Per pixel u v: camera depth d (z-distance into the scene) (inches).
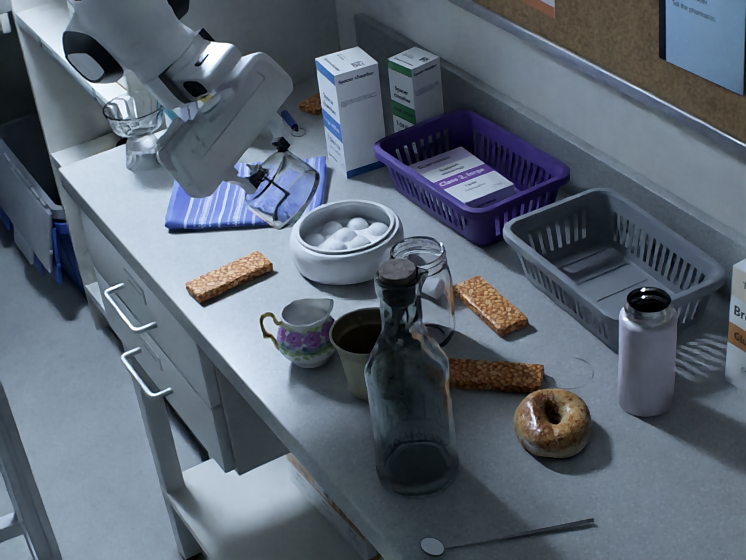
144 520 108.62
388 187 78.10
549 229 72.65
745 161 61.96
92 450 116.63
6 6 112.19
